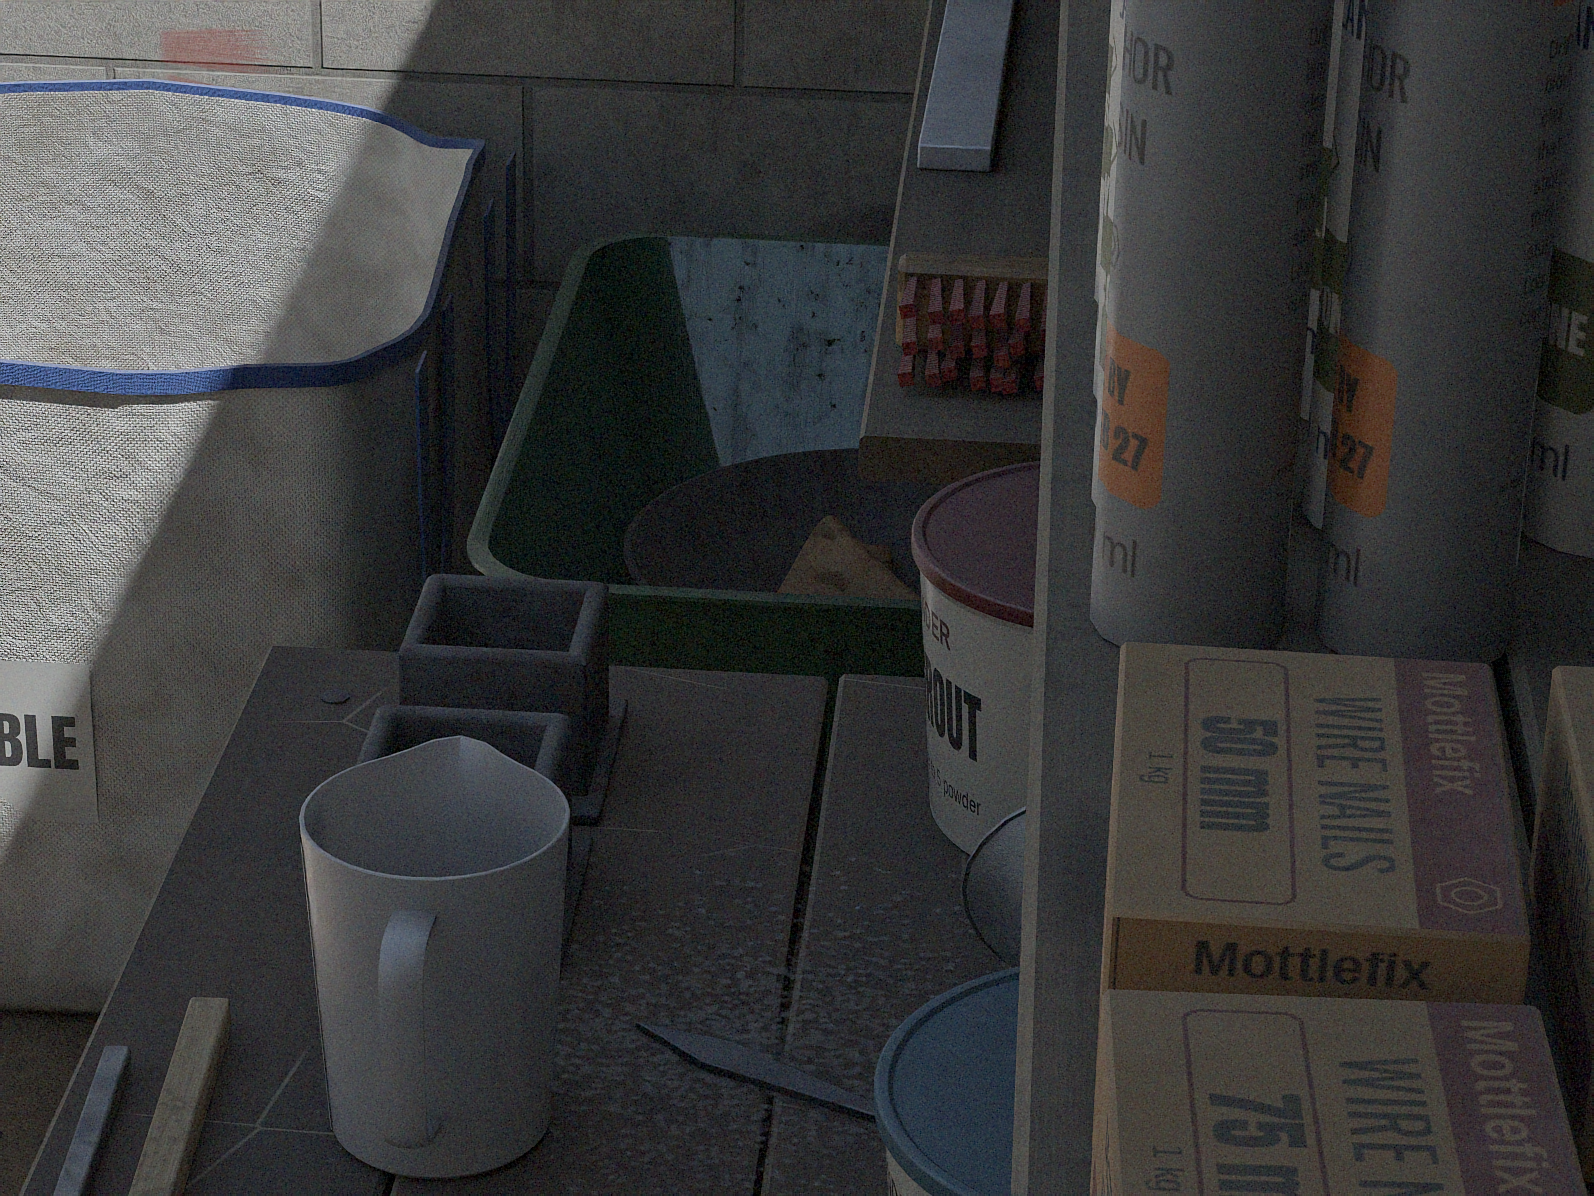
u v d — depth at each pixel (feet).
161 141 12.276
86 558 10.411
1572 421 3.324
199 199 12.361
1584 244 3.263
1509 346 3.039
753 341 11.387
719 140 12.371
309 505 10.386
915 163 8.651
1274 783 2.583
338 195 12.329
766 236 11.371
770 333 11.380
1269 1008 2.322
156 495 10.336
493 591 6.517
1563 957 2.626
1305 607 3.267
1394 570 3.116
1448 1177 2.162
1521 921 2.423
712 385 11.414
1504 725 3.205
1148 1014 2.313
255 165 12.293
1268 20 2.932
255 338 12.567
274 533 10.417
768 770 6.510
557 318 10.735
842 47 12.212
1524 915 2.434
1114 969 2.441
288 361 12.594
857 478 10.996
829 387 11.393
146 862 10.795
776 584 10.802
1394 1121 2.213
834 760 6.543
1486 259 2.998
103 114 12.250
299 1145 5.452
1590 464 3.331
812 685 6.803
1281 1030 2.300
